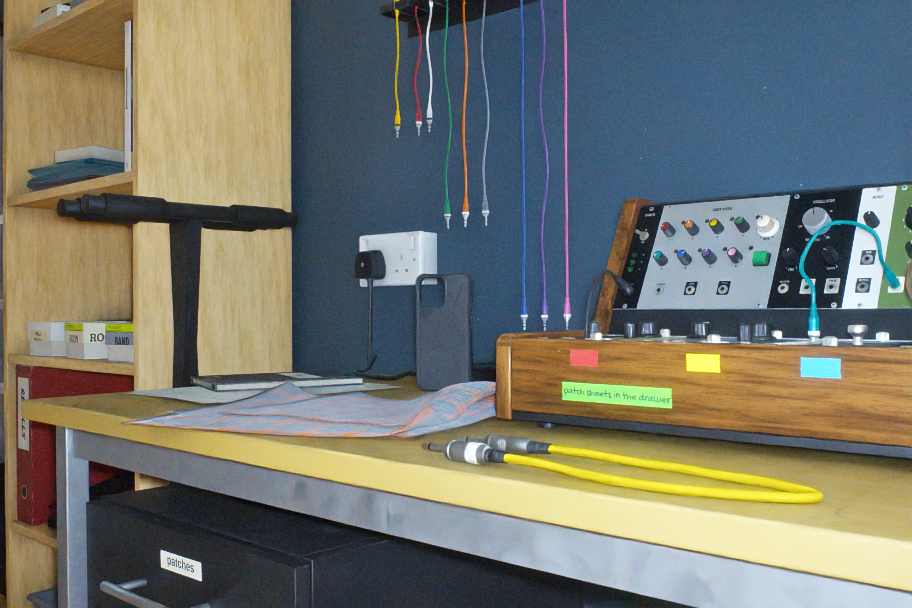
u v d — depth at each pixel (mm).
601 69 1253
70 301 1926
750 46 1107
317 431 804
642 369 754
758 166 1101
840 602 487
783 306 850
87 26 1684
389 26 1541
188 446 860
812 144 1056
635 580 573
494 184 1384
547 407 821
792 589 505
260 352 1638
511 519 641
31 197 1751
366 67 1580
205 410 955
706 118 1147
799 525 467
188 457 928
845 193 867
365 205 1583
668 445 734
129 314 2026
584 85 1273
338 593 858
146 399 1122
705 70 1148
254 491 850
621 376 768
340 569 861
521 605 1065
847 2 1028
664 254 969
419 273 1436
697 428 721
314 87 1677
